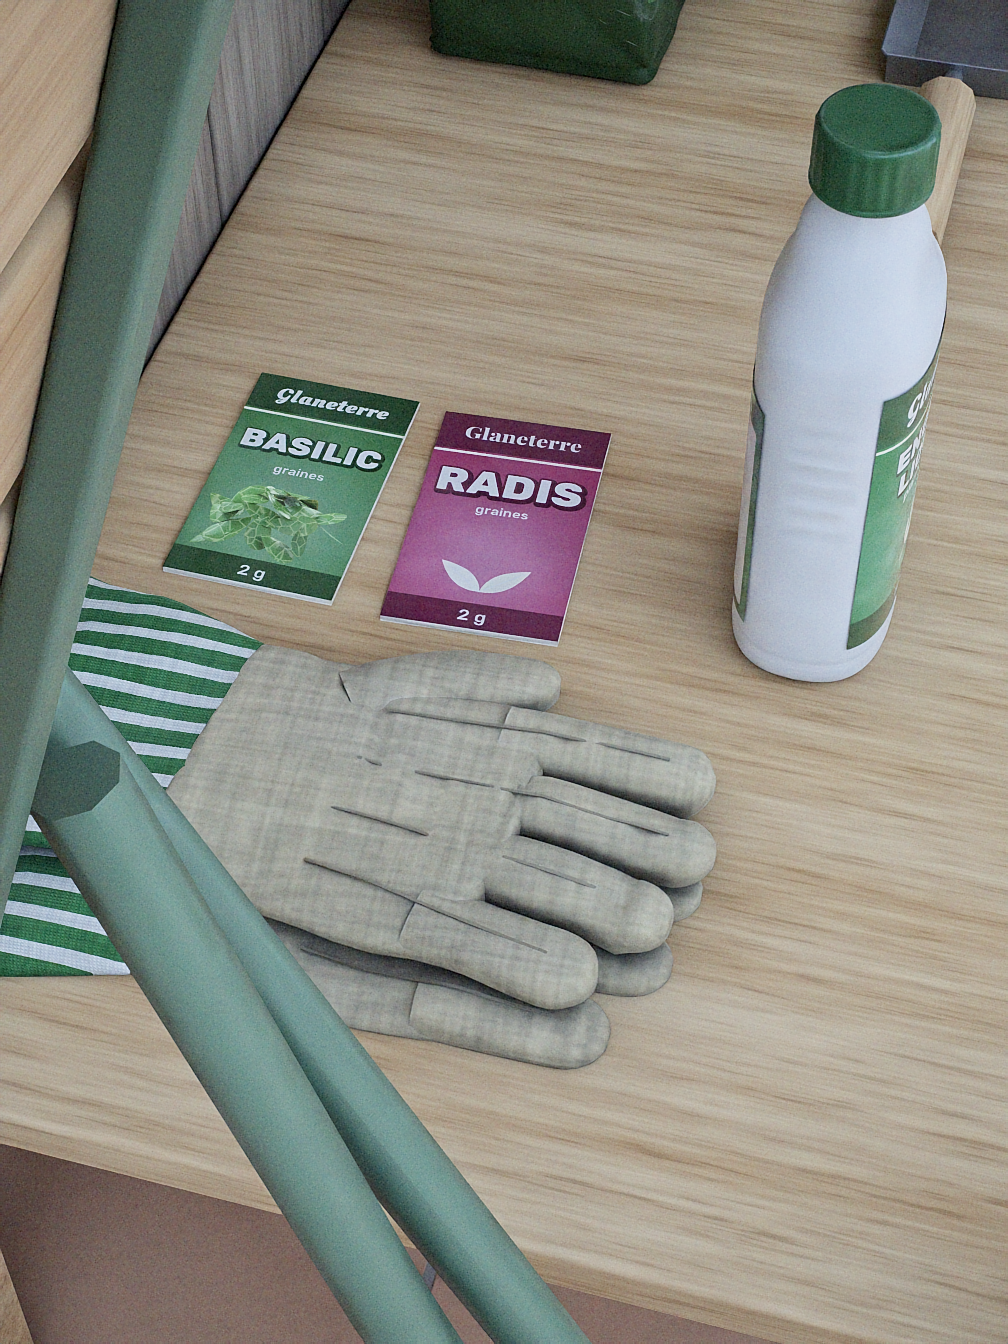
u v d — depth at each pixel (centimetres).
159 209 26.7
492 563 86.8
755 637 82.2
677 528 88.2
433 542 87.6
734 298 96.7
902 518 78.5
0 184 23.0
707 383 93.4
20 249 26.4
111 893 41.1
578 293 97.0
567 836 76.2
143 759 78.3
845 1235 69.4
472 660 80.8
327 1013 49.1
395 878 74.8
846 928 76.4
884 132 69.1
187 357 94.7
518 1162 71.1
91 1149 72.3
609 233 99.5
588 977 72.6
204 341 95.3
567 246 98.9
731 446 91.0
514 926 73.5
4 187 23.2
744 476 78.8
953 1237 69.3
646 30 103.8
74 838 40.1
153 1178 72.6
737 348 94.7
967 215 99.9
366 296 97.0
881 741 81.5
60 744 42.8
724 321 95.7
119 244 27.2
